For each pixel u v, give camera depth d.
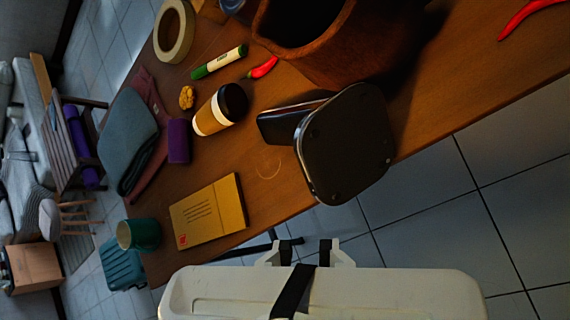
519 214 0.864
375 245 1.147
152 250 0.822
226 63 0.605
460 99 0.376
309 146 0.396
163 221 0.852
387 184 1.087
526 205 0.852
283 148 0.556
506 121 0.854
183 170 0.760
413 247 1.060
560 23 0.313
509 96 0.346
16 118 2.765
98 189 2.514
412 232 1.056
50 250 3.600
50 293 3.861
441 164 0.971
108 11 2.154
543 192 0.826
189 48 0.681
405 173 1.043
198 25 0.653
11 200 3.264
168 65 0.739
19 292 3.580
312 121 0.382
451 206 0.969
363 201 1.153
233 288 0.239
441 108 0.390
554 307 0.844
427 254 1.034
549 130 0.801
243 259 1.620
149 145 0.795
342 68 0.361
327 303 0.207
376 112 0.395
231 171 0.651
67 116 2.318
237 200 0.635
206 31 0.641
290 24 0.385
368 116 0.395
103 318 3.044
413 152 0.422
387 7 0.320
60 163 2.235
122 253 2.096
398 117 0.424
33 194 2.688
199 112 0.619
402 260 1.091
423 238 1.036
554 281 0.837
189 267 0.272
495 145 0.877
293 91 0.526
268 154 0.580
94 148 2.310
